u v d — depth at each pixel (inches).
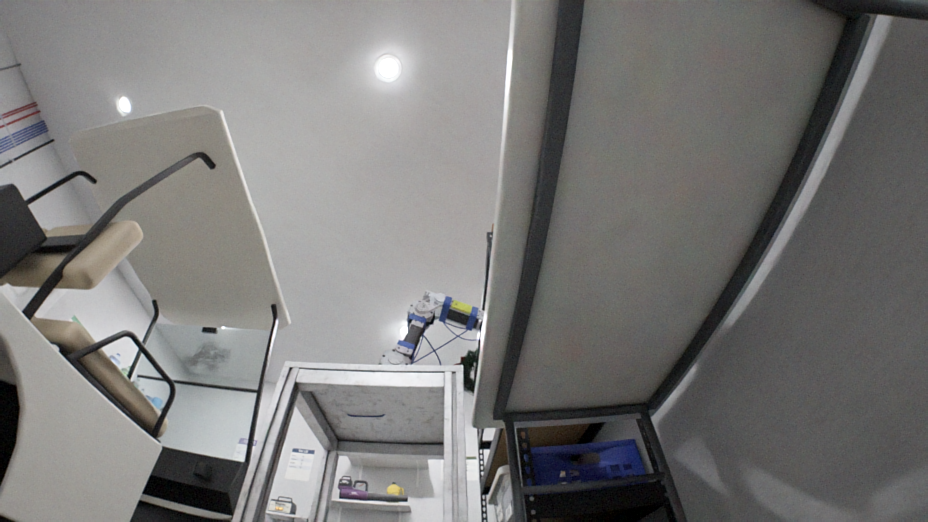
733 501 23.70
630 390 33.37
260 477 21.33
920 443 10.15
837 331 16.47
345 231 118.11
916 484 9.85
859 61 12.62
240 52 79.77
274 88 87.02
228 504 53.36
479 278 131.05
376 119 94.13
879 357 13.33
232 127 93.41
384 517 128.98
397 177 105.73
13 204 25.43
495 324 26.62
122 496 29.76
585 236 21.51
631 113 16.46
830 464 15.47
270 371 172.79
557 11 13.57
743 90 14.94
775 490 19.56
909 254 11.75
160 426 38.41
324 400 32.59
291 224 116.06
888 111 12.07
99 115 85.91
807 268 19.15
